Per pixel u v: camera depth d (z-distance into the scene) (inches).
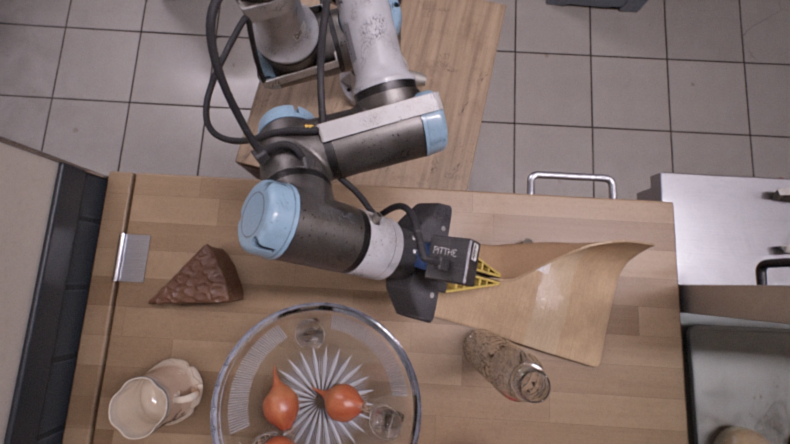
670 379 23.87
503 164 63.36
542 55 66.26
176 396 20.65
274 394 21.29
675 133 64.18
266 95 31.07
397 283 17.19
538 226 25.28
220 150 63.63
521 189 62.72
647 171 63.20
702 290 23.25
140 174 25.76
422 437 23.34
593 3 66.00
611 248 23.16
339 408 20.82
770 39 66.74
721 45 66.56
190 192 25.58
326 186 14.55
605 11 67.52
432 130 15.37
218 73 12.65
